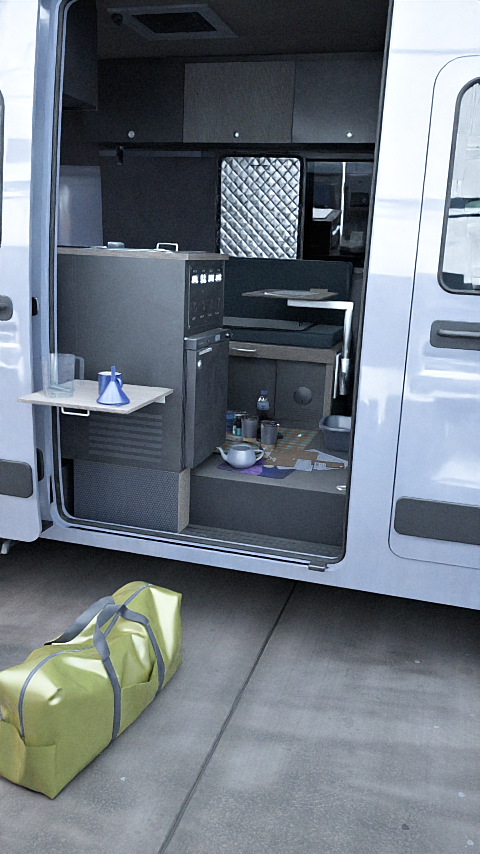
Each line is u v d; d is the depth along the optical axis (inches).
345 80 142.70
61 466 120.77
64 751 81.62
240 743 92.01
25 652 110.18
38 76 103.31
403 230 92.03
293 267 166.31
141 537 115.08
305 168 162.30
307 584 136.74
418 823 80.30
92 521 118.89
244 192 167.45
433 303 92.07
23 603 124.96
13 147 97.56
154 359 111.02
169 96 153.01
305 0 117.57
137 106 155.38
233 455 122.89
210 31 136.95
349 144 150.58
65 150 176.92
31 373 102.77
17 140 97.28
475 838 78.57
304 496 114.72
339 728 95.75
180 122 153.55
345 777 86.85
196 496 120.05
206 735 93.24
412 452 96.99
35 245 106.46
